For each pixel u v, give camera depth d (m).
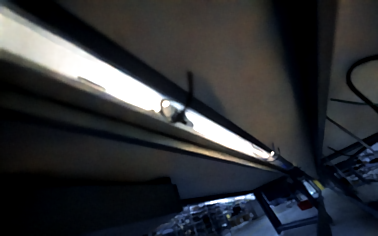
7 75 0.123
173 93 0.199
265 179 1.206
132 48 0.119
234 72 0.172
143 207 0.302
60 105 0.151
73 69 0.398
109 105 0.178
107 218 0.245
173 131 0.262
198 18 0.116
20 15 0.166
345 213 1.265
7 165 0.203
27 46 0.333
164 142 0.239
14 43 0.323
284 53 0.173
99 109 0.178
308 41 0.147
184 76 0.155
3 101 0.117
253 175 0.879
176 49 0.130
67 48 0.202
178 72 0.149
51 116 0.136
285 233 1.383
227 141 1.090
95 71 0.420
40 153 0.205
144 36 0.115
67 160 0.235
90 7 0.093
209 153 0.340
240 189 1.215
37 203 0.200
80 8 0.092
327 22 0.123
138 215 0.284
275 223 1.448
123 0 0.095
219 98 0.200
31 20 0.172
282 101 0.259
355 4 0.150
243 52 0.154
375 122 0.660
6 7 0.158
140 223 0.303
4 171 0.211
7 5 0.160
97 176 0.305
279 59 0.178
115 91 0.489
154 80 0.175
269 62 0.177
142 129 0.221
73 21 0.113
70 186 0.239
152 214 0.305
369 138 0.938
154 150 0.294
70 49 0.204
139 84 0.279
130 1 0.096
